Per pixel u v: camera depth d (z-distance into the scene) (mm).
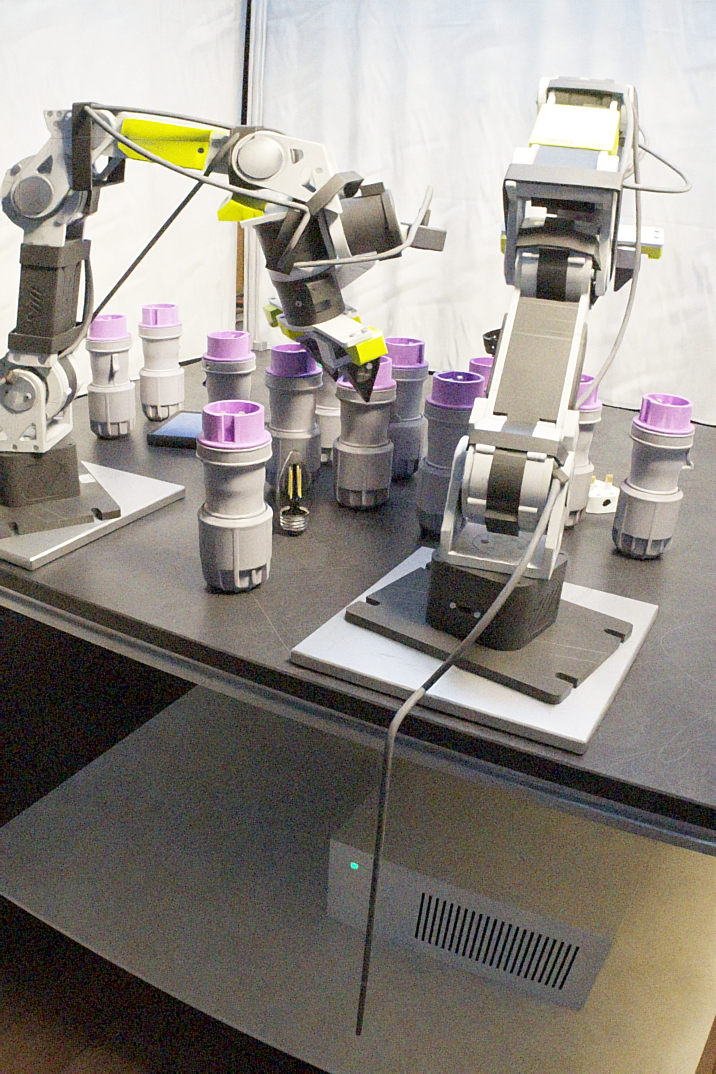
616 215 601
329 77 1312
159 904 1193
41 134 1053
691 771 520
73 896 1191
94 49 1076
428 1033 996
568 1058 950
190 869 1265
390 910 1115
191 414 1140
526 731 550
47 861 1254
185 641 658
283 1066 1146
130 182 1214
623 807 533
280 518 832
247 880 1251
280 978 1078
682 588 755
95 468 949
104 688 2072
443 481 808
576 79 683
